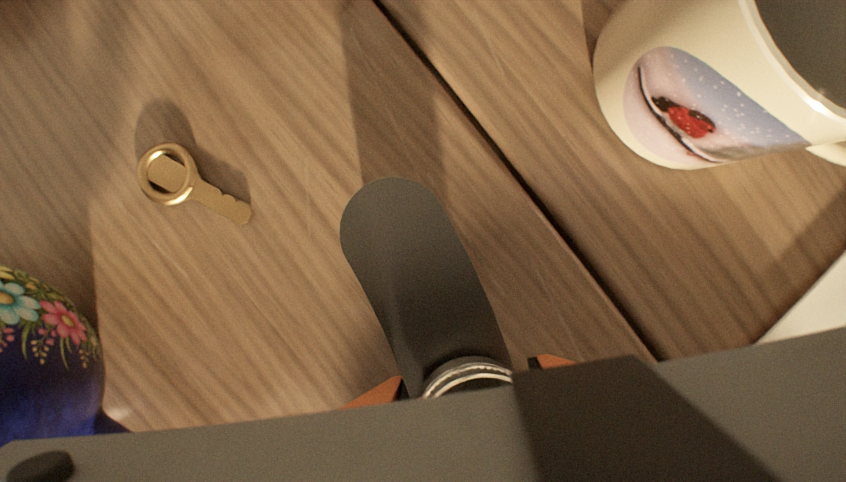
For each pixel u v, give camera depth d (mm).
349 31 197
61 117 194
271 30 196
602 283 209
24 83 193
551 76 201
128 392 198
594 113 202
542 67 200
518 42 200
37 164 194
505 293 202
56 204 195
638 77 163
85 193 195
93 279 196
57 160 195
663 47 143
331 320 200
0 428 116
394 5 198
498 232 201
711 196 204
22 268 195
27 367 129
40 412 130
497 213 201
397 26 205
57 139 194
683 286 205
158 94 195
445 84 205
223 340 199
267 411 200
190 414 199
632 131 186
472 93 200
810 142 130
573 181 202
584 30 201
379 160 199
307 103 197
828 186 206
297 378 200
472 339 94
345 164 199
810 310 201
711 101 136
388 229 93
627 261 204
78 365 154
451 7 198
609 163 202
